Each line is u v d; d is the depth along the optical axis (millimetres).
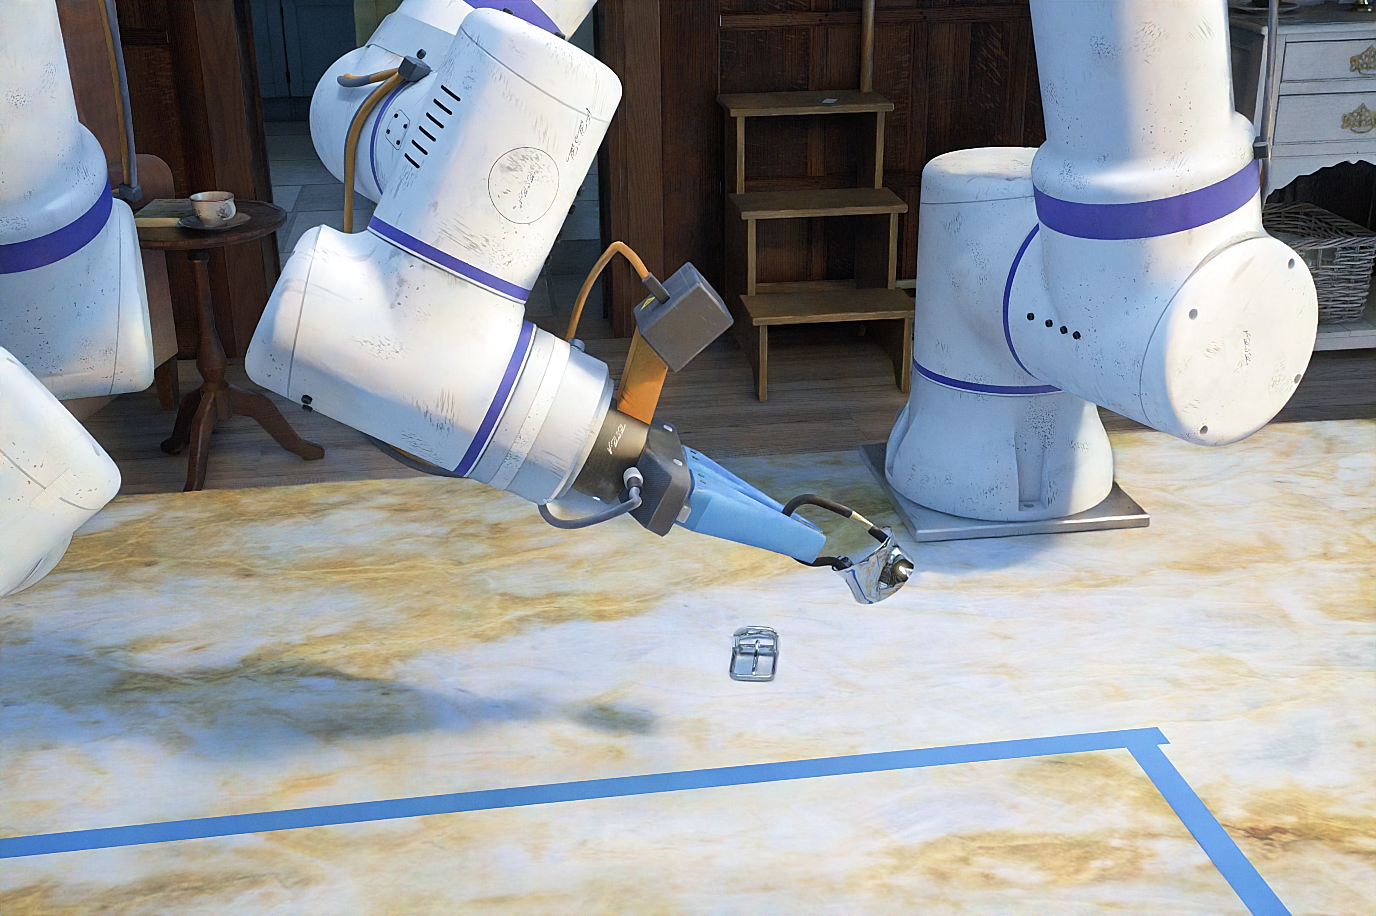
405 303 902
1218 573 1302
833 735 1081
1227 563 1319
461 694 1136
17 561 792
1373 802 1004
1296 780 1027
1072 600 1261
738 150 4170
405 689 1144
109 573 1324
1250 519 1399
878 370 4275
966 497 1372
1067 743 1069
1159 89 1097
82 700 1136
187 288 4356
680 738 1079
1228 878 934
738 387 4161
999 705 1115
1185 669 1159
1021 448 1366
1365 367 4251
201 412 3520
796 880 936
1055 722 1094
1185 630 1213
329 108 1038
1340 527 1382
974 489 1368
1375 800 1006
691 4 4249
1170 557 1331
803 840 972
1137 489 1463
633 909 913
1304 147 4042
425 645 1204
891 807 1003
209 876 946
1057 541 1362
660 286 940
